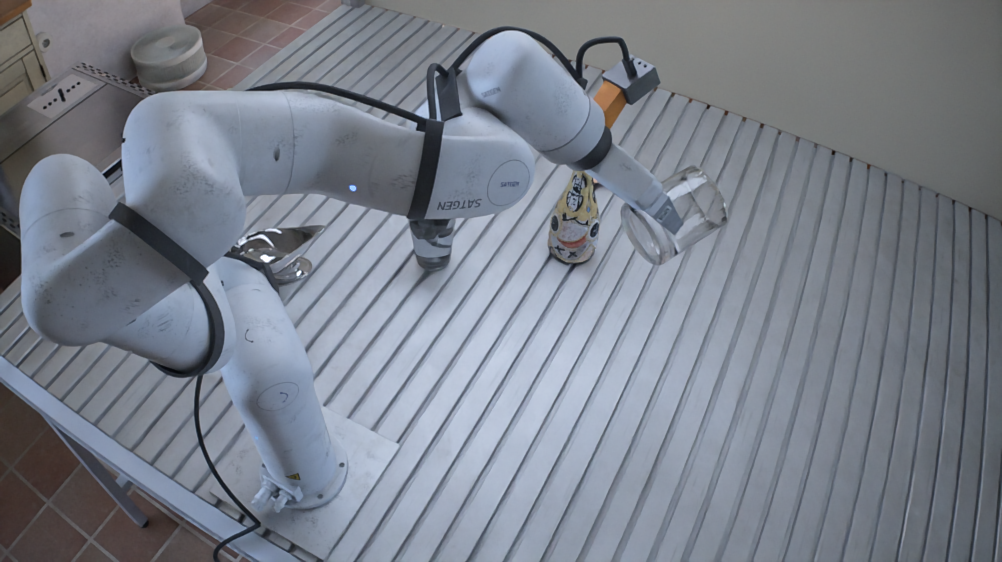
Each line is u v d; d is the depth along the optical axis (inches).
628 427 42.06
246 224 51.94
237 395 29.69
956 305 48.71
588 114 26.90
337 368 44.20
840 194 56.04
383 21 70.83
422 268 49.58
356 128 22.12
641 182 28.10
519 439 41.43
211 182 18.59
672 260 50.66
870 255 51.68
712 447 41.24
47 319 18.64
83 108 71.78
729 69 59.68
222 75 126.25
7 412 80.09
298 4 143.57
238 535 36.63
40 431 78.77
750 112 61.56
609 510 38.69
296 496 37.15
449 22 70.21
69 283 18.27
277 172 21.69
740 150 59.02
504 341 45.84
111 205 21.44
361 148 22.14
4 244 64.68
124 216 17.81
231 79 125.36
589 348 45.66
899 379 44.44
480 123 24.40
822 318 47.62
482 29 69.03
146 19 122.98
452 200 23.37
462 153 22.69
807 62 55.56
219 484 38.54
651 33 60.92
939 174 55.76
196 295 26.63
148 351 25.30
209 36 135.53
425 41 68.95
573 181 46.09
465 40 69.02
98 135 68.62
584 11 62.50
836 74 54.92
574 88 26.24
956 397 43.45
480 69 25.09
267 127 21.07
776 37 55.45
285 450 34.02
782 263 51.47
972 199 55.46
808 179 57.76
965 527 37.40
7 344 44.29
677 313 47.62
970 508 38.19
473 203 23.88
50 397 41.99
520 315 47.20
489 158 23.23
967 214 55.41
